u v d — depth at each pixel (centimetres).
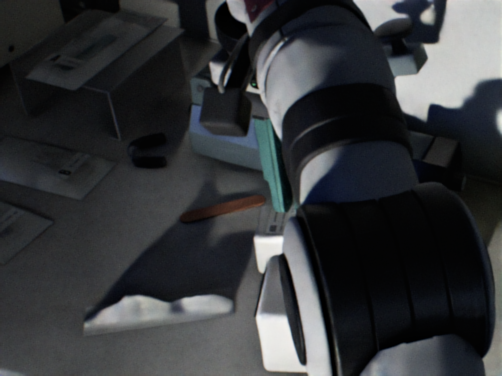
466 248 26.2
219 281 81.4
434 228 26.3
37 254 82.1
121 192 90.7
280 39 31.2
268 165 59.2
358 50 30.3
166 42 102.7
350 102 29.0
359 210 26.6
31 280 79.3
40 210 87.3
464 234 26.4
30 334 74.1
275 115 30.9
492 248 88.3
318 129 28.5
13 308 76.3
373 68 30.4
